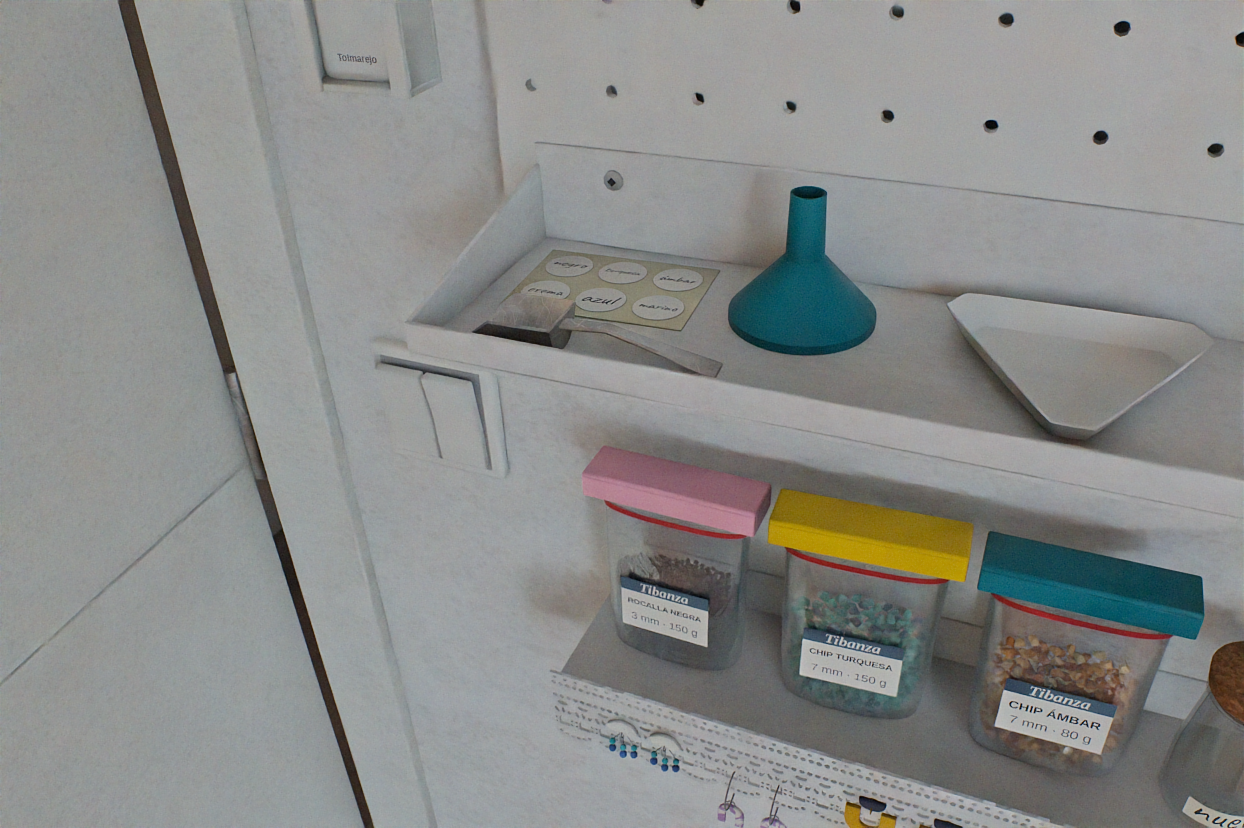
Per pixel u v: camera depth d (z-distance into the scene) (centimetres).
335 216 57.9
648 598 54.6
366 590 74.4
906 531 47.5
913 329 40.5
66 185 54.2
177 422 65.2
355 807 94.7
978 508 50.9
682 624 54.5
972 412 35.4
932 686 55.2
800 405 34.4
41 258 53.5
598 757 75.9
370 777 90.0
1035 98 37.4
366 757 88.2
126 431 61.3
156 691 67.3
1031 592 44.9
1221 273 37.7
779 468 54.6
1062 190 38.8
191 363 65.5
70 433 57.3
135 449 62.2
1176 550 47.6
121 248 58.5
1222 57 34.1
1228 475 29.7
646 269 45.7
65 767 60.7
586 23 43.0
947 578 46.7
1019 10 36.0
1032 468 32.1
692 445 56.2
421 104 51.6
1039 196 39.2
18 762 57.3
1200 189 36.7
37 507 56.0
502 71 45.9
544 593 68.2
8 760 56.6
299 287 61.0
